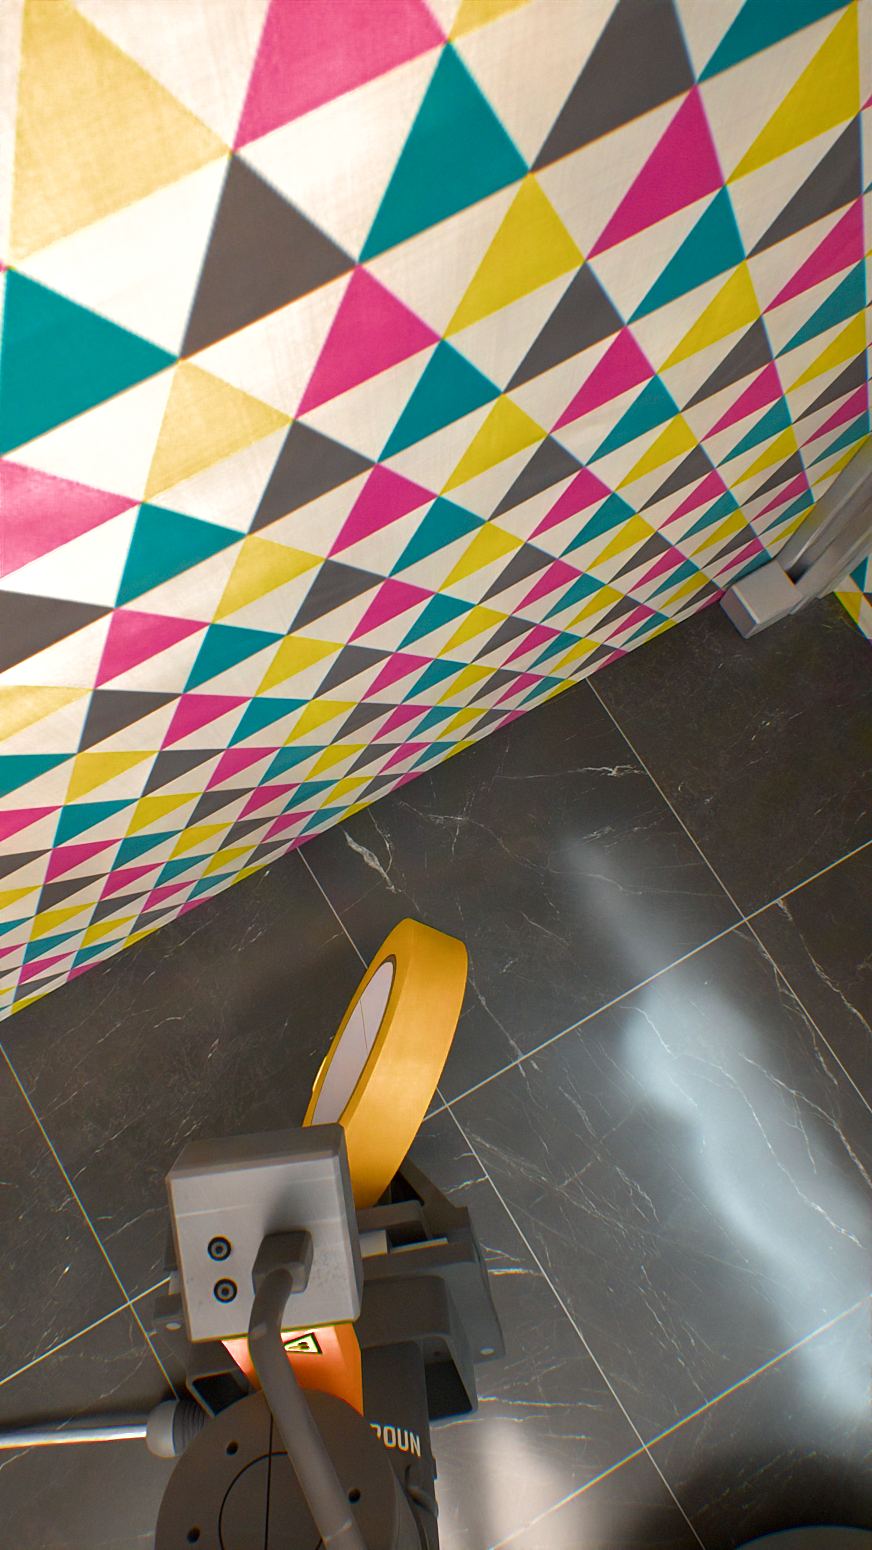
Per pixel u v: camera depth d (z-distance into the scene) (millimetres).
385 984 449
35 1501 521
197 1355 333
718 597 604
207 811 422
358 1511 247
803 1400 525
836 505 509
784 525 530
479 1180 548
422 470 257
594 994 565
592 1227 542
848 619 605
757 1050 559
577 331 237
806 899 574
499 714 562
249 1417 266
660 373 282
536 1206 545
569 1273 538
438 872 579
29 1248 544
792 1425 523
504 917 574
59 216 136
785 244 255
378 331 196
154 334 164
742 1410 525
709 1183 546
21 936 437
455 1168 549
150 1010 567
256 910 577
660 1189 546
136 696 284
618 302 235
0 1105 558
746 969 567
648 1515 516
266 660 312
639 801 586
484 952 571
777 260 260
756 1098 554
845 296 305
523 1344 532
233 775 397
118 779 333
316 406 207
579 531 363
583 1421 525
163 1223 546
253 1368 276
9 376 156
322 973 570
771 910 573
